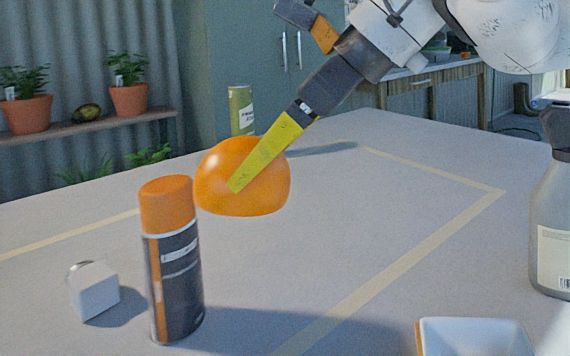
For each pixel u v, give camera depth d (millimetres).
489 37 255
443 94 3209
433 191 785
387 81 1880
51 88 1356
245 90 982
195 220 445
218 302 489
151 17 1581
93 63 1447
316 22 334
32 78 1224
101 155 1482
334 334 430
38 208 784
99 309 472
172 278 418
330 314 460
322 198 775
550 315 443
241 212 317
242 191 318
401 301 476
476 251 573
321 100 279
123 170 1539
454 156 984
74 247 632
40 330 454
